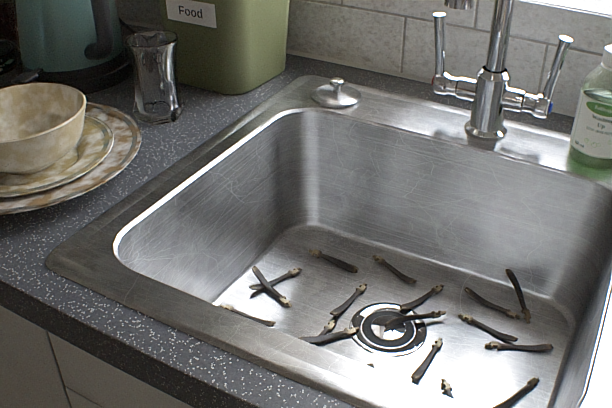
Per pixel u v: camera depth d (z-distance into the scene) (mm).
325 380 471
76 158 734
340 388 465
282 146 865
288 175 890
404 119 831
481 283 830
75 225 640
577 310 762
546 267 786
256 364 490
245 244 839
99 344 528
